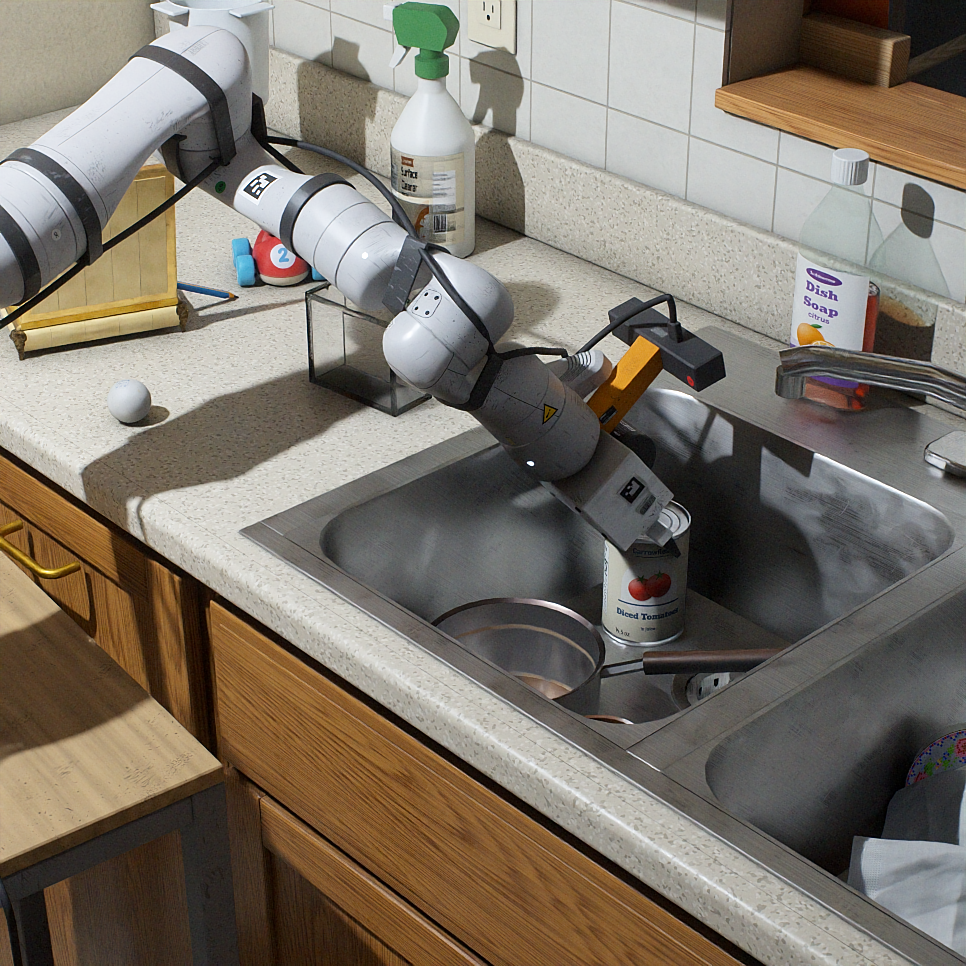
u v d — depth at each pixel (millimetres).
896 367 1543
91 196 1524
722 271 1895
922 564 1628
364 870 1586
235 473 1659
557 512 1779
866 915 1191
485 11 2026
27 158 1512
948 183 1666
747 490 1753
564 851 1352
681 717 1362
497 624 1696
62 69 2418
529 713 1366
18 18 2351
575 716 1363
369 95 2206
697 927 1278
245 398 1775
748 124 1825
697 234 1903
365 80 2223
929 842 1391
